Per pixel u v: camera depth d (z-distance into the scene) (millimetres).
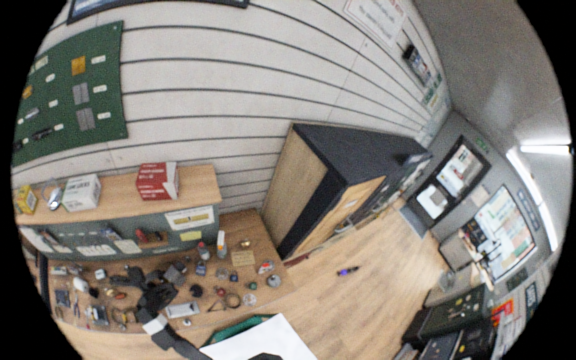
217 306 580
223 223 939
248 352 436
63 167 220
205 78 433
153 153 495
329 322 1257
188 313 489
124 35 188
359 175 581
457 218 2391
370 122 1071
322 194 632
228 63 438
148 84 338
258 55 462
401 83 919
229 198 913
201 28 320
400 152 1032
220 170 738
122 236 419
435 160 2829
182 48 328
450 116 2377
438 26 489
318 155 628
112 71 224
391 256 2148
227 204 943
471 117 1649
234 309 598
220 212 964
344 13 442
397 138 1338
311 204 694
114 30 149
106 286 337
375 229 2501
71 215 212
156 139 470
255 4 327
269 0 331
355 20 477
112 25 133
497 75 358
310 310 1332
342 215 836
